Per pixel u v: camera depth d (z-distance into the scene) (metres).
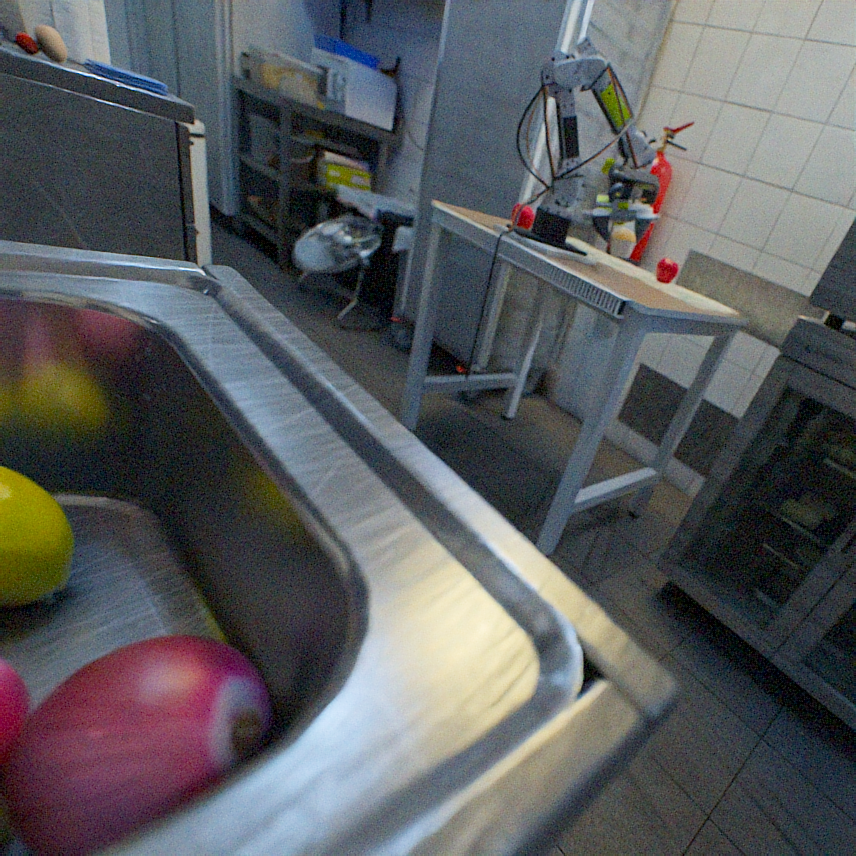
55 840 0.142
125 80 1.083
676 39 1.873
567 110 1.198
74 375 0.271
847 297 1.018
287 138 2.654
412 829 0.103
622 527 1.848
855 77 1.546
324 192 2.923
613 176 1.236
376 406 0.244
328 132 3.366
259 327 0.281
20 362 0.258
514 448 2.092
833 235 1.671
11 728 0.163
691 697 1.279
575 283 1.181
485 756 0.121
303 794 0.108
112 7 3.347
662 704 0.150
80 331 0.263
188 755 0.157
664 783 1.060
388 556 0.175
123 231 1.191
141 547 0.285
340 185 2.901
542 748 0.126
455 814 0.107
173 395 0.266
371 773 0.116
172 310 0.278
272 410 0.227
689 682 1.319
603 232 1.292
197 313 0.284
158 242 1.246
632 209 1.294
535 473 1.975
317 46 2.839
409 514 0.197
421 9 2.717
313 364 0.260
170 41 3.244
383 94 2.883
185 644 0.179
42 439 0.279
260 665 0.234
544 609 0.168
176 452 0.276
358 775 0.115
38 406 0.271
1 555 0.213
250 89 2.745
